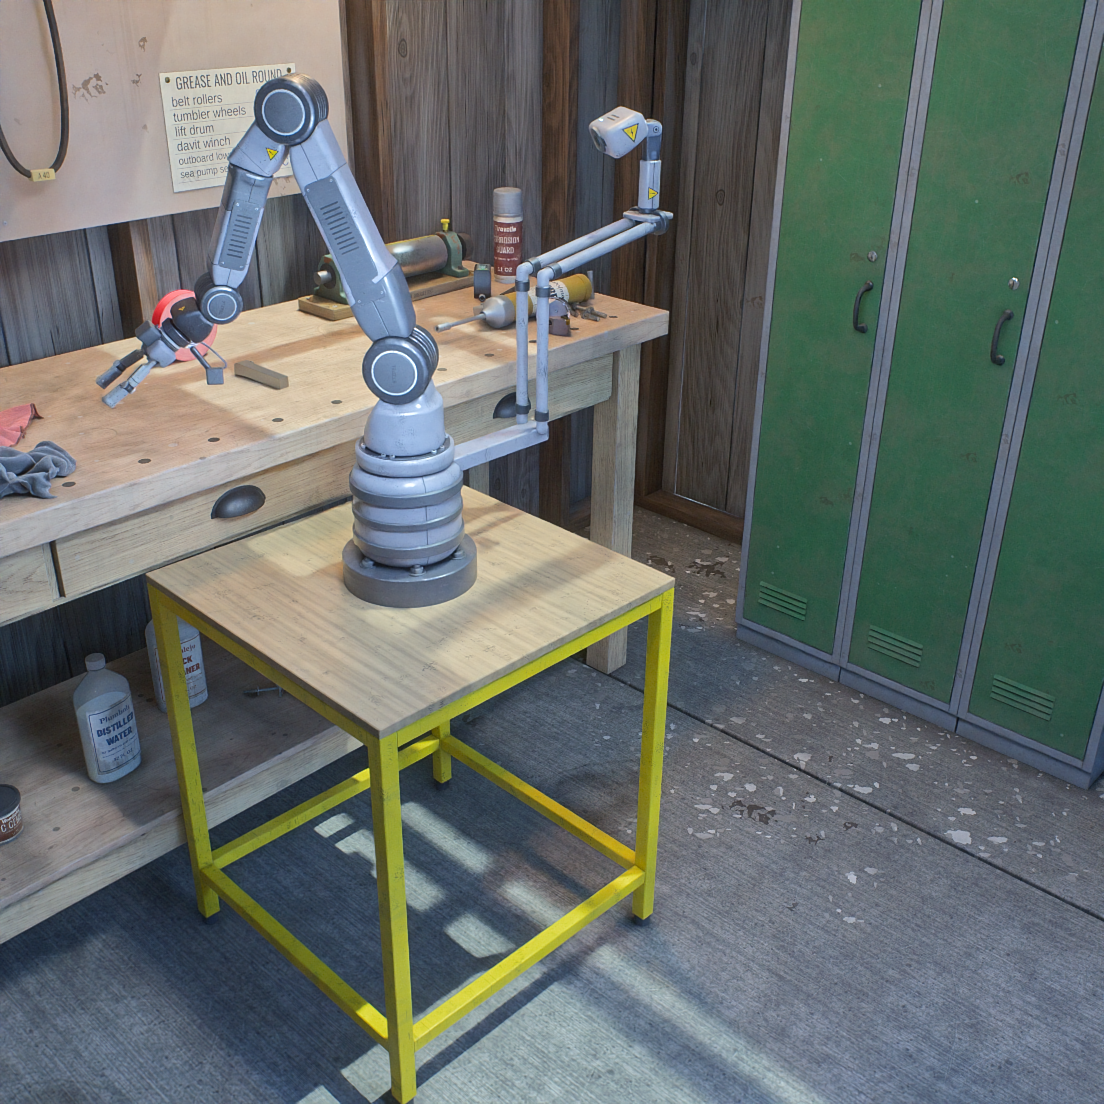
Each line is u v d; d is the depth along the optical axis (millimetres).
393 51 2714
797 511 2833
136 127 2225
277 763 2251
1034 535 2452
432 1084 1897
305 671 1641
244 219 1635
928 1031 2002
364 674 1636
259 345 2332
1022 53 2166
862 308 2546
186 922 2197
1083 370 2277
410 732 1570
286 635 1723
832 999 2060
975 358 2414
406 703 1577
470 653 1687
